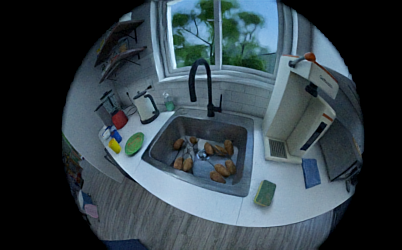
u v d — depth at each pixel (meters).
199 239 0.661
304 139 0.266
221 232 0.730
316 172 0.288
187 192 0.316
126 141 0.487
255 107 0.556
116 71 0.497
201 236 0.693
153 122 0.596
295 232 0.462
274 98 0.347
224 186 0.329
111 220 0.455
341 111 0.185
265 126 0.455
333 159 0.227
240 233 0.698
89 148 0.442
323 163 0.312
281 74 0.252
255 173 0.357
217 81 0.503
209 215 0.259
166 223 0.769
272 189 0.275
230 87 0.510
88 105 0.338
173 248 0.516
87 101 0.302
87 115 0.359
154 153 0.476
